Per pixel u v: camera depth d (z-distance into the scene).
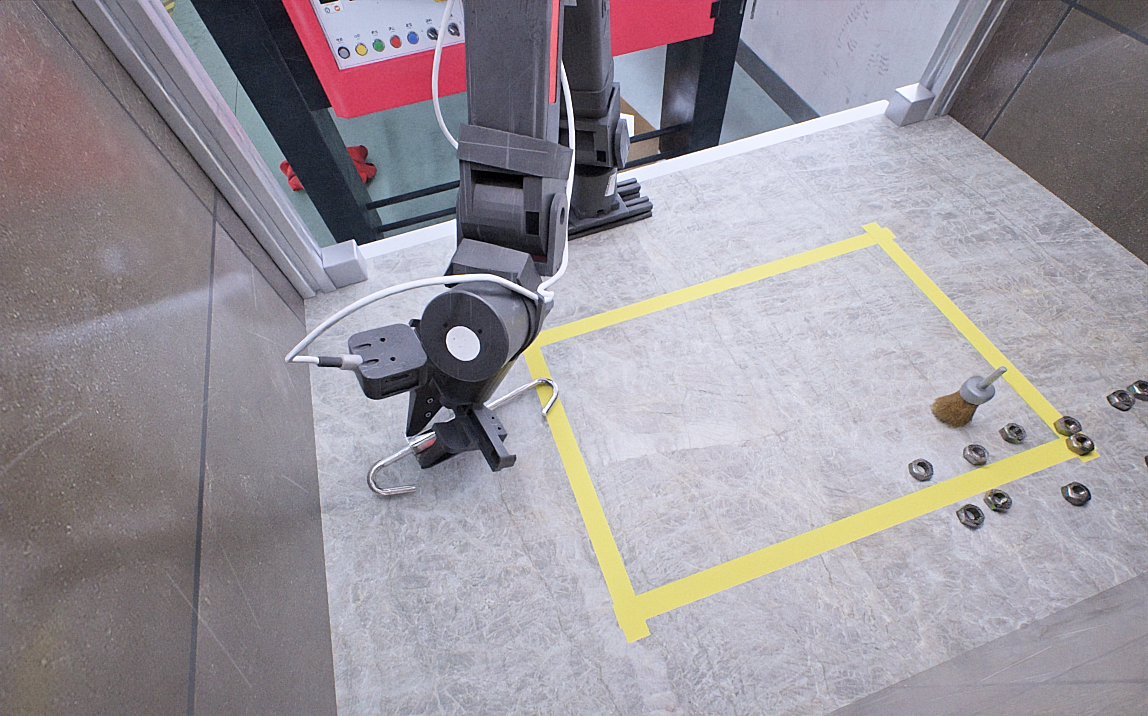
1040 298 0.554
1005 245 0.596
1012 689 0.251
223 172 0.472
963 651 0.388
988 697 0.254
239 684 0.297
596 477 0.478
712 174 0.693
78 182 0.300
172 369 0.330
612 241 0.638
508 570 0.439
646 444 0.492
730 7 1.453
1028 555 0.420
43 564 0.208
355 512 0.474
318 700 0.372
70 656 0.207
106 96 0.355
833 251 0.607
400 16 1.210
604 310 0.581
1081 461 0.458
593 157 0.530
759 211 0.650
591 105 0.478
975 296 0.560
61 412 0.239
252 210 0.510
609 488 0.471
